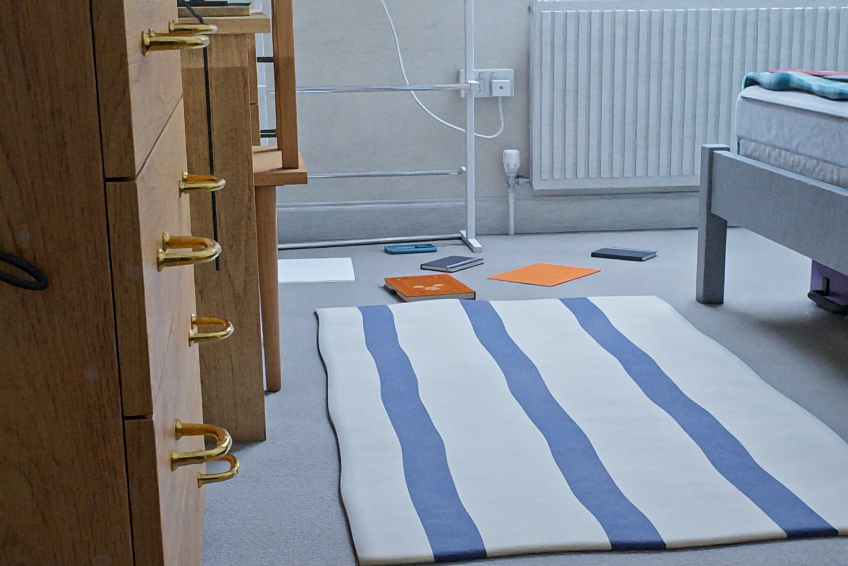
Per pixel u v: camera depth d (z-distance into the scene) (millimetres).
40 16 858
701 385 2408
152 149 1080
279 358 2410
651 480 1952
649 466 2009
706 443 2107
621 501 1870
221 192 2049
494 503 1869
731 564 1674
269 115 3818
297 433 2191
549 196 3973
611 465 2015
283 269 3465
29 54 863
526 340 2741
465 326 2861
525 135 3924
